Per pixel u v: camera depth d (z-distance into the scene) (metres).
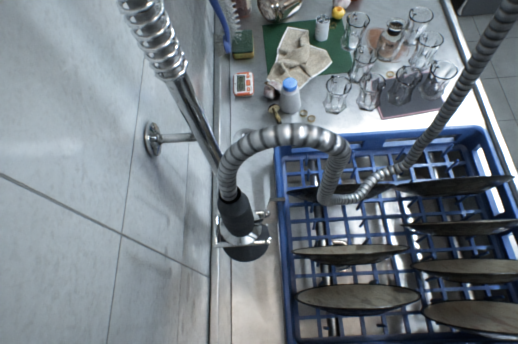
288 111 1.013
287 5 1.097
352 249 0.807
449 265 0.781
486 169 0.913
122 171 0.346
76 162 0.270
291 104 0.985
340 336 0.755
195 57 0.714
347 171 0.921
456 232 0.667
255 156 0.967
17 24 0.221
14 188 0.206
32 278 0.216
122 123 0.355
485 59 0.312
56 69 0.255
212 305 0.667
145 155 0.407
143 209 0.390
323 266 0.832
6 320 0.196
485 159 0.848
